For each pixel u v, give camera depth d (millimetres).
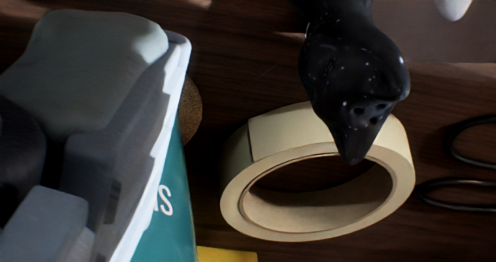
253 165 505
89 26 86
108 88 76
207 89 489
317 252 650
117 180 70
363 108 323
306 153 501
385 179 553
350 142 329
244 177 513
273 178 566
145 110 77
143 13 437
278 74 486
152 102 81
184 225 441
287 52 473
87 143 69
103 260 72
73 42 83
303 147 497
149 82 81
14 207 63
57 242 57
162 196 436
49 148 69
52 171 70
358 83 317
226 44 462
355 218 567
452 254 679
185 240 437
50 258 55
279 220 569
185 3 435
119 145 70
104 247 73
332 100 322
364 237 641
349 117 325
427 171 581
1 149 63
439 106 526
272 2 442
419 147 558
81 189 69
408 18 436
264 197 571
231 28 453
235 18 448
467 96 522
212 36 456
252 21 451
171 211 436
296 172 564
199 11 441
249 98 500
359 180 574
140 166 78
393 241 651
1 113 67
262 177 564
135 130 75
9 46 443
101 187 69
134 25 88
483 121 537
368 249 656
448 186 599
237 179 514
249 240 624
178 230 435
